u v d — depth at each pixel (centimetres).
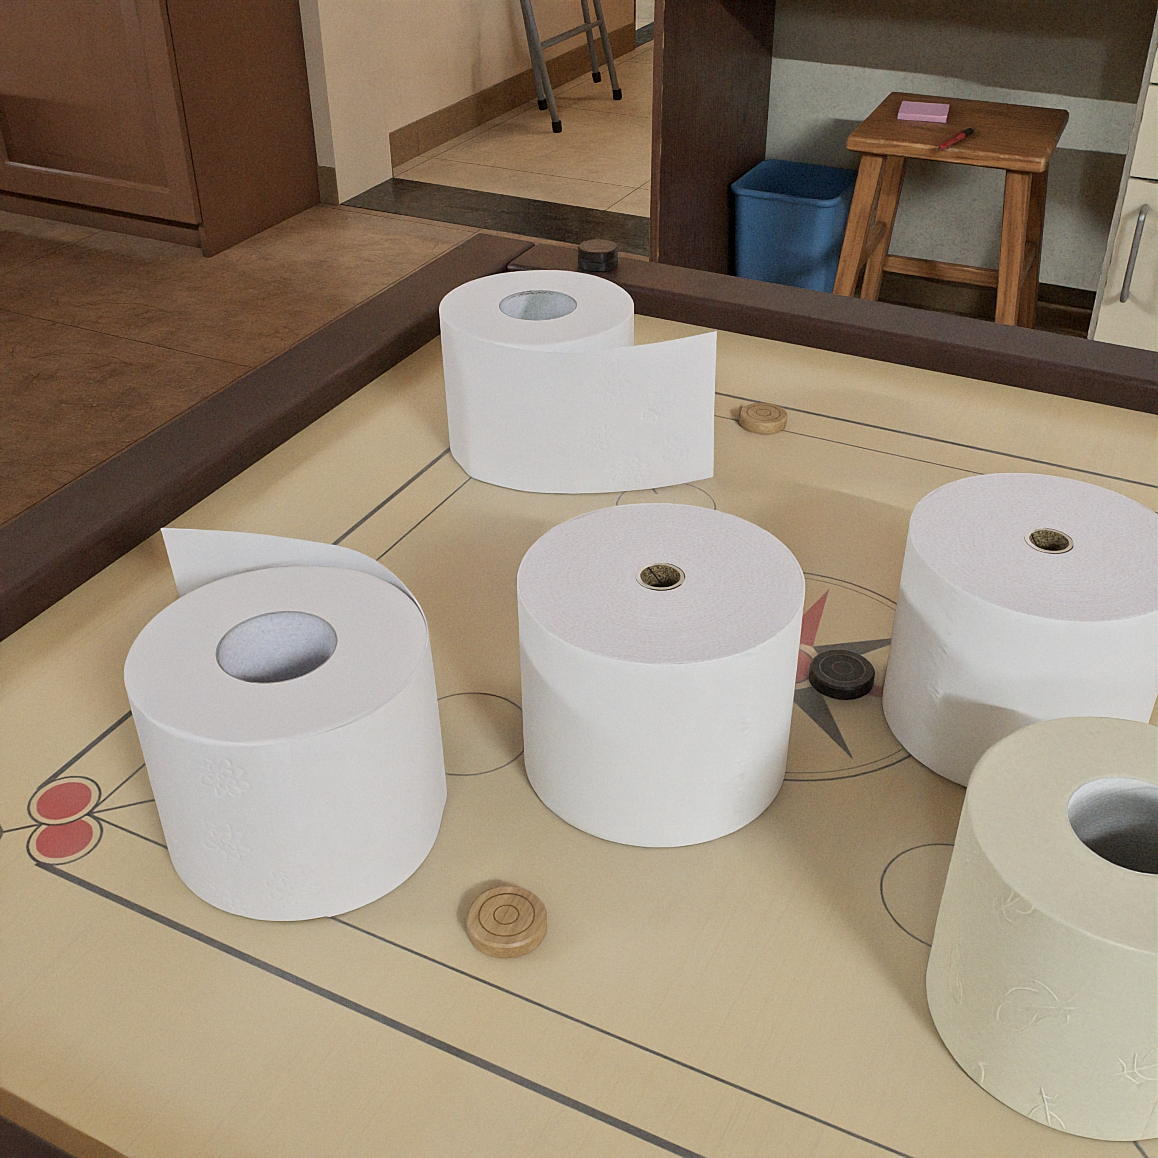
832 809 57.7
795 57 250.1
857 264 213.4
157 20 260.3
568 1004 49.3
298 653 55.2
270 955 51.3
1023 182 197.3
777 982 50.1
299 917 52.4
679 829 55.2
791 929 52.2
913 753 60.3
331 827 50.3
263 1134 44.9
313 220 309.2
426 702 52.2
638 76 419.6
